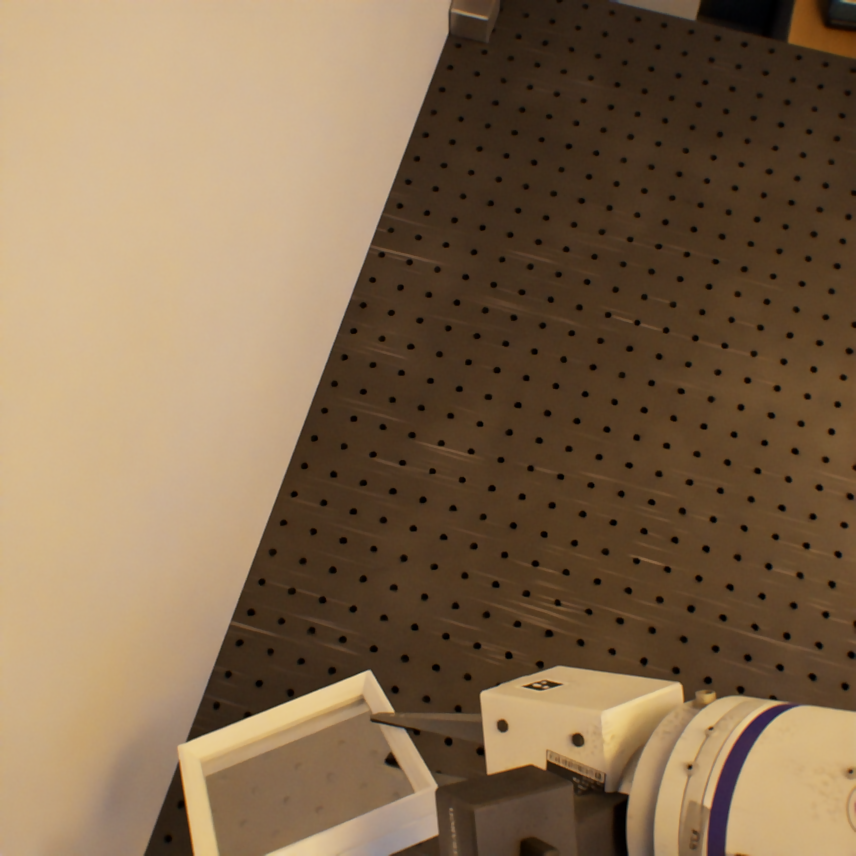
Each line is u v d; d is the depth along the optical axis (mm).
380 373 1160
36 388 604
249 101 779
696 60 1275
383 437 1139
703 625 1079
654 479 1124
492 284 1196
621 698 610
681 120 1251
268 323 949
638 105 1257
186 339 786
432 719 703
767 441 1136
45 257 576
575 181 1228
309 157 935
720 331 1173
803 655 1070
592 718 595
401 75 1142
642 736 608
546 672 670
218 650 1070
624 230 1209
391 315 1192
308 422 1144
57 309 602
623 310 1181
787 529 1107
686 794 543
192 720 1050
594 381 1156
